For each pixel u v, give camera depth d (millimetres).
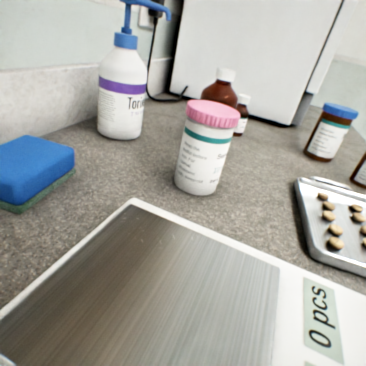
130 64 372
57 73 375
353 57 1006
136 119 418
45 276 157
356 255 283
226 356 131
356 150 644
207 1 612
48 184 269
